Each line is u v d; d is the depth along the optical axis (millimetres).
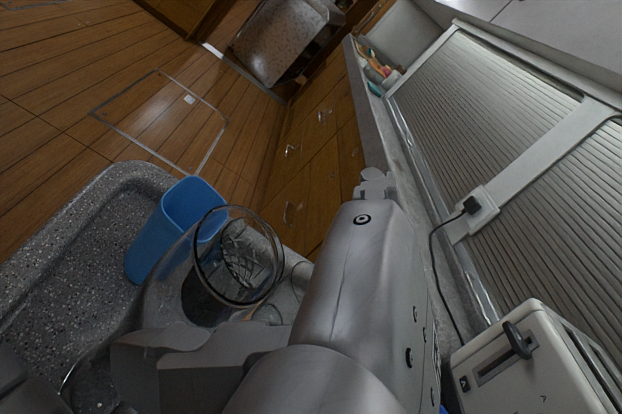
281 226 1361
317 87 2428
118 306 301
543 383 392
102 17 2125
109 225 347
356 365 81
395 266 115
